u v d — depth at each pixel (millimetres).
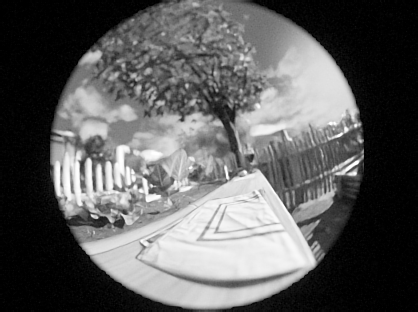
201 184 1399
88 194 368
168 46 1484
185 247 76
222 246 70
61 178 2223
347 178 425
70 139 2225
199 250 69
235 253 57
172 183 636
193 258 58
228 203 205
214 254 61
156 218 279
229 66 1560
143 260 53
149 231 135
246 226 96
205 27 1211
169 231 116
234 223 112
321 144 889
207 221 136
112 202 194
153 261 53
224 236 87
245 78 1969
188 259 57
